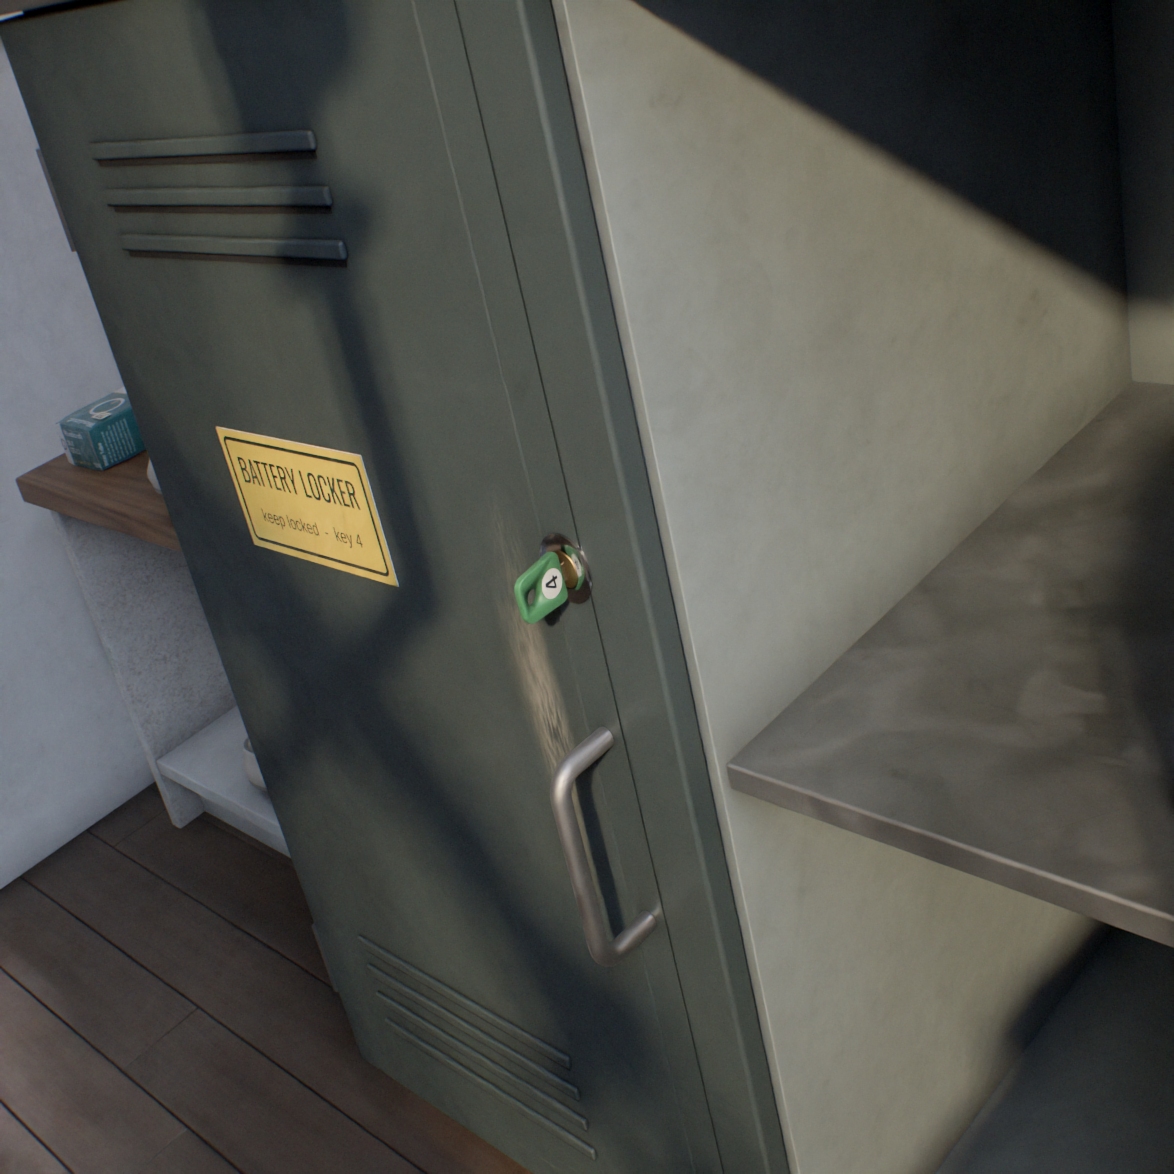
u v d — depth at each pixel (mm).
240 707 1069
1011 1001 1010
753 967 787
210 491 949
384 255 705
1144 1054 1010
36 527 1654
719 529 703
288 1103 1286
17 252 1591
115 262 902
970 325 837
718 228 669
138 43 776
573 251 613
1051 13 847
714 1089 832
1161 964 1074
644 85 621
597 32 597
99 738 1750
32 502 1519
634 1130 923
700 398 678
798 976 813
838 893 830
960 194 808
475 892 934
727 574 713
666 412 663
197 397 904
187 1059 1367
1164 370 975
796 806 709
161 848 1682
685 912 772
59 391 1648
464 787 883
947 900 923
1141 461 895
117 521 1383
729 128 664
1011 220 851
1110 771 658
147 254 868
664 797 739
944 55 776
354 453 804
